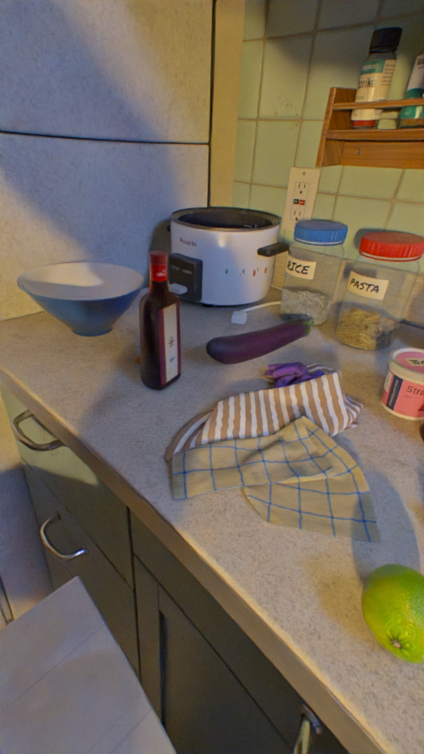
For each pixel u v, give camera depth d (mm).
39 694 280
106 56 677
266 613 294
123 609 663
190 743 648
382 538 352
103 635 307
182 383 548
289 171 831
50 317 713
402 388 481
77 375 553
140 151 770
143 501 376
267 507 366
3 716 273
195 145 854
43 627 312
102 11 654
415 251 575
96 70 673
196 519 356
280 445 421
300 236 667
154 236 863
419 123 622
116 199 770
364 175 736
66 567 877
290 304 729
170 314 484
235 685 440
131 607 627
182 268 735
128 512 507
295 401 492
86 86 670
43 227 698
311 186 802
